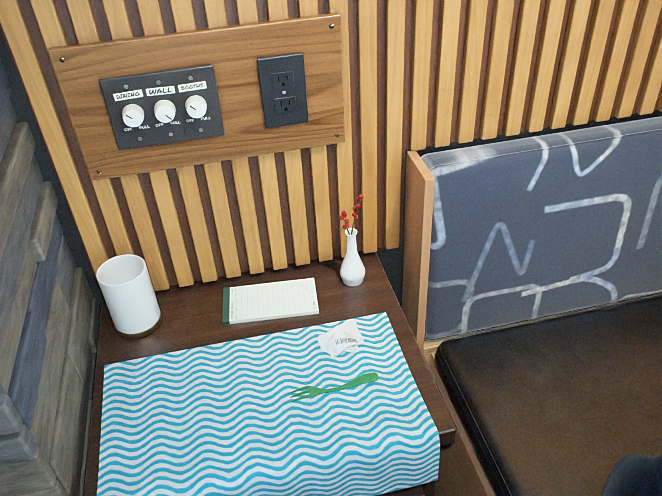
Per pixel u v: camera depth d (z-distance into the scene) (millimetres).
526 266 1211
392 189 1129
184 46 880
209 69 902
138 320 1051
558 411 1057
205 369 1013
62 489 808
